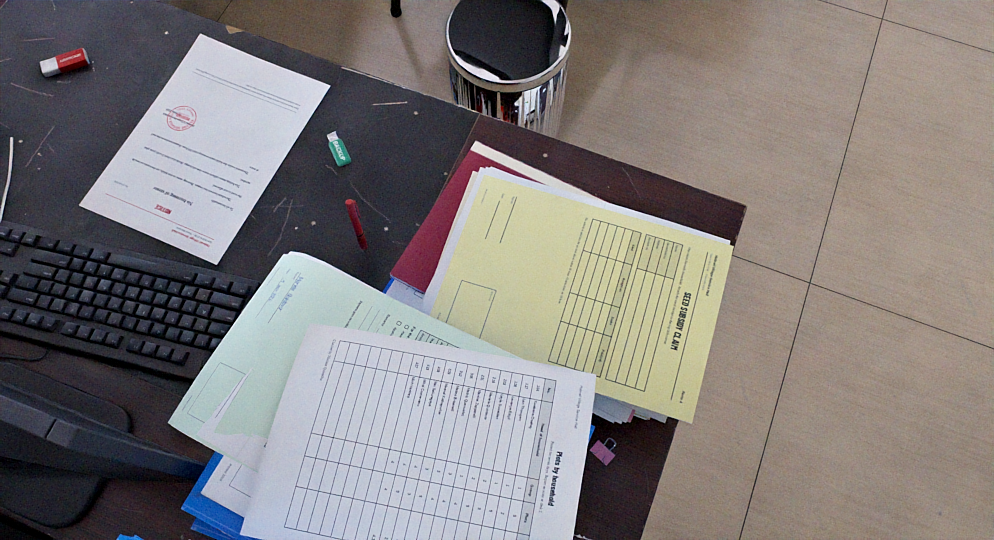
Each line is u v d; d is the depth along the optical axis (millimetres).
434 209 973
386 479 754
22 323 967
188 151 1094
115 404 944
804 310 1793
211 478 759
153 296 986
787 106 2012
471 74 1581
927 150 1960
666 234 924
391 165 1086
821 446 1672
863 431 1684
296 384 790
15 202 1064
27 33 1177
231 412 784
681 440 1677
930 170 1938
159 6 1197
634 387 854
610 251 914
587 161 1088
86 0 1201
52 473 909
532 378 790
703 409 1704
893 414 1699
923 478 1645
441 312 887
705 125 1990
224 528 743
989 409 1703
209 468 765
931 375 1733
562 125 1991
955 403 1708
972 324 1779
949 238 1864
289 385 790
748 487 1639
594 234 923
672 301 891
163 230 1044
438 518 740
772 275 1828
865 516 1616
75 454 599
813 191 1915
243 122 1113
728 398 1713
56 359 977
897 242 1860
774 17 2126
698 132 1982
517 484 753
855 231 1872
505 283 899
